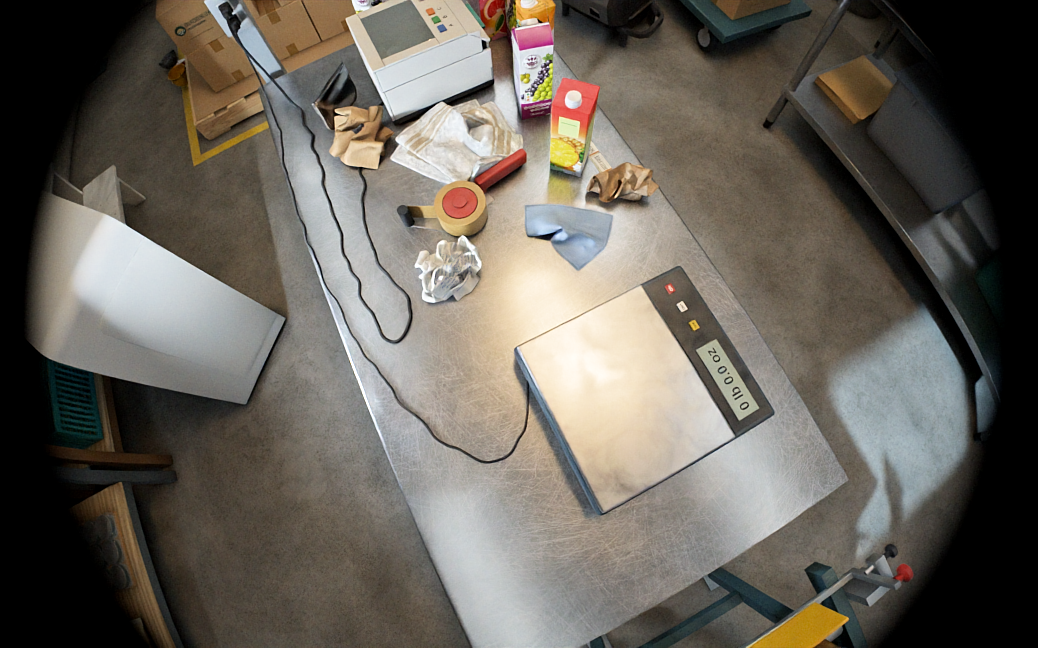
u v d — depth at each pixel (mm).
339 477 1544
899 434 1487
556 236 889
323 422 1607
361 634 1379
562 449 761
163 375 1180
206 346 1318
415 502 764
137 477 1364
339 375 1659
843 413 1526
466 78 981
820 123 1626
